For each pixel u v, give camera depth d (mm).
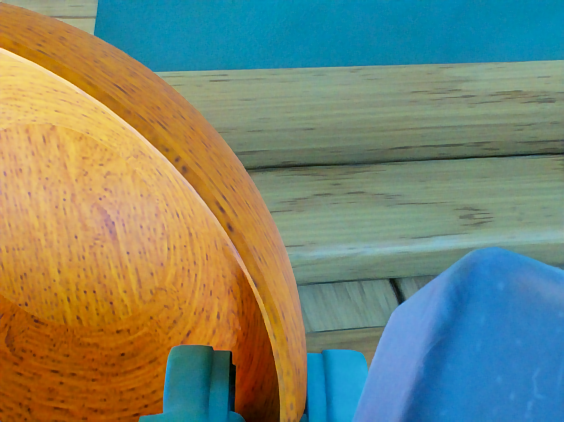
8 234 289
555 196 529
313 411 236
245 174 234
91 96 214
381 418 98
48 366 296
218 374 245
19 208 285
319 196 506
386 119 511
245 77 479
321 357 252
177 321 282
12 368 297
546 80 518
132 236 281
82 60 218
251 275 220
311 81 488
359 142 516
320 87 491
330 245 491
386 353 106
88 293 290
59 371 295
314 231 494
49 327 296
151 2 446
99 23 446
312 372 247
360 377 246
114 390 291
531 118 531
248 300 263
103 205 279
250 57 473
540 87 520
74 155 276
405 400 93
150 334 287
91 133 272
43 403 296
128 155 271
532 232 515
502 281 92
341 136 512
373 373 109
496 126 529
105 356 292
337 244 492
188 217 271
